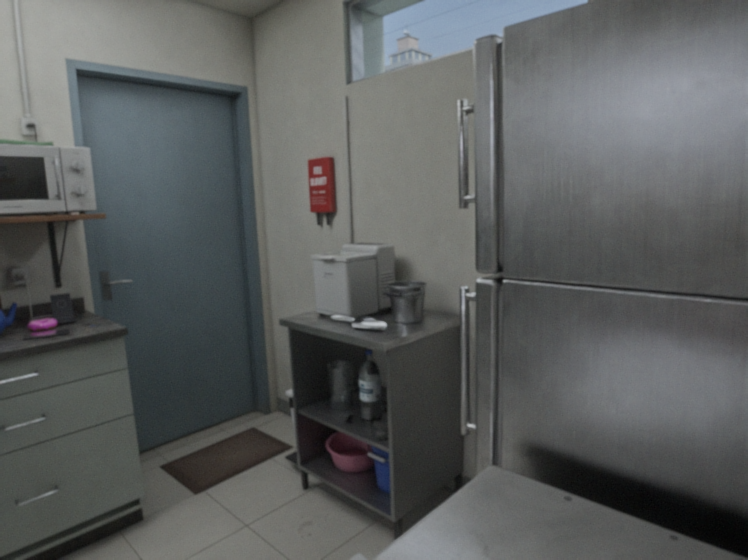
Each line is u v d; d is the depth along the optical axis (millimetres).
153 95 2578
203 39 2640
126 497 1970
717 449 703
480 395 990
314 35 2487
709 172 665
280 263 2977
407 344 1817
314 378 2285
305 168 2684
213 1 2584
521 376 918
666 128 694
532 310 884
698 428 717
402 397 1822
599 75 748
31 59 2072
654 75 695
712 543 722
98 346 1850
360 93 2319
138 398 2652
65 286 2251
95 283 2347
